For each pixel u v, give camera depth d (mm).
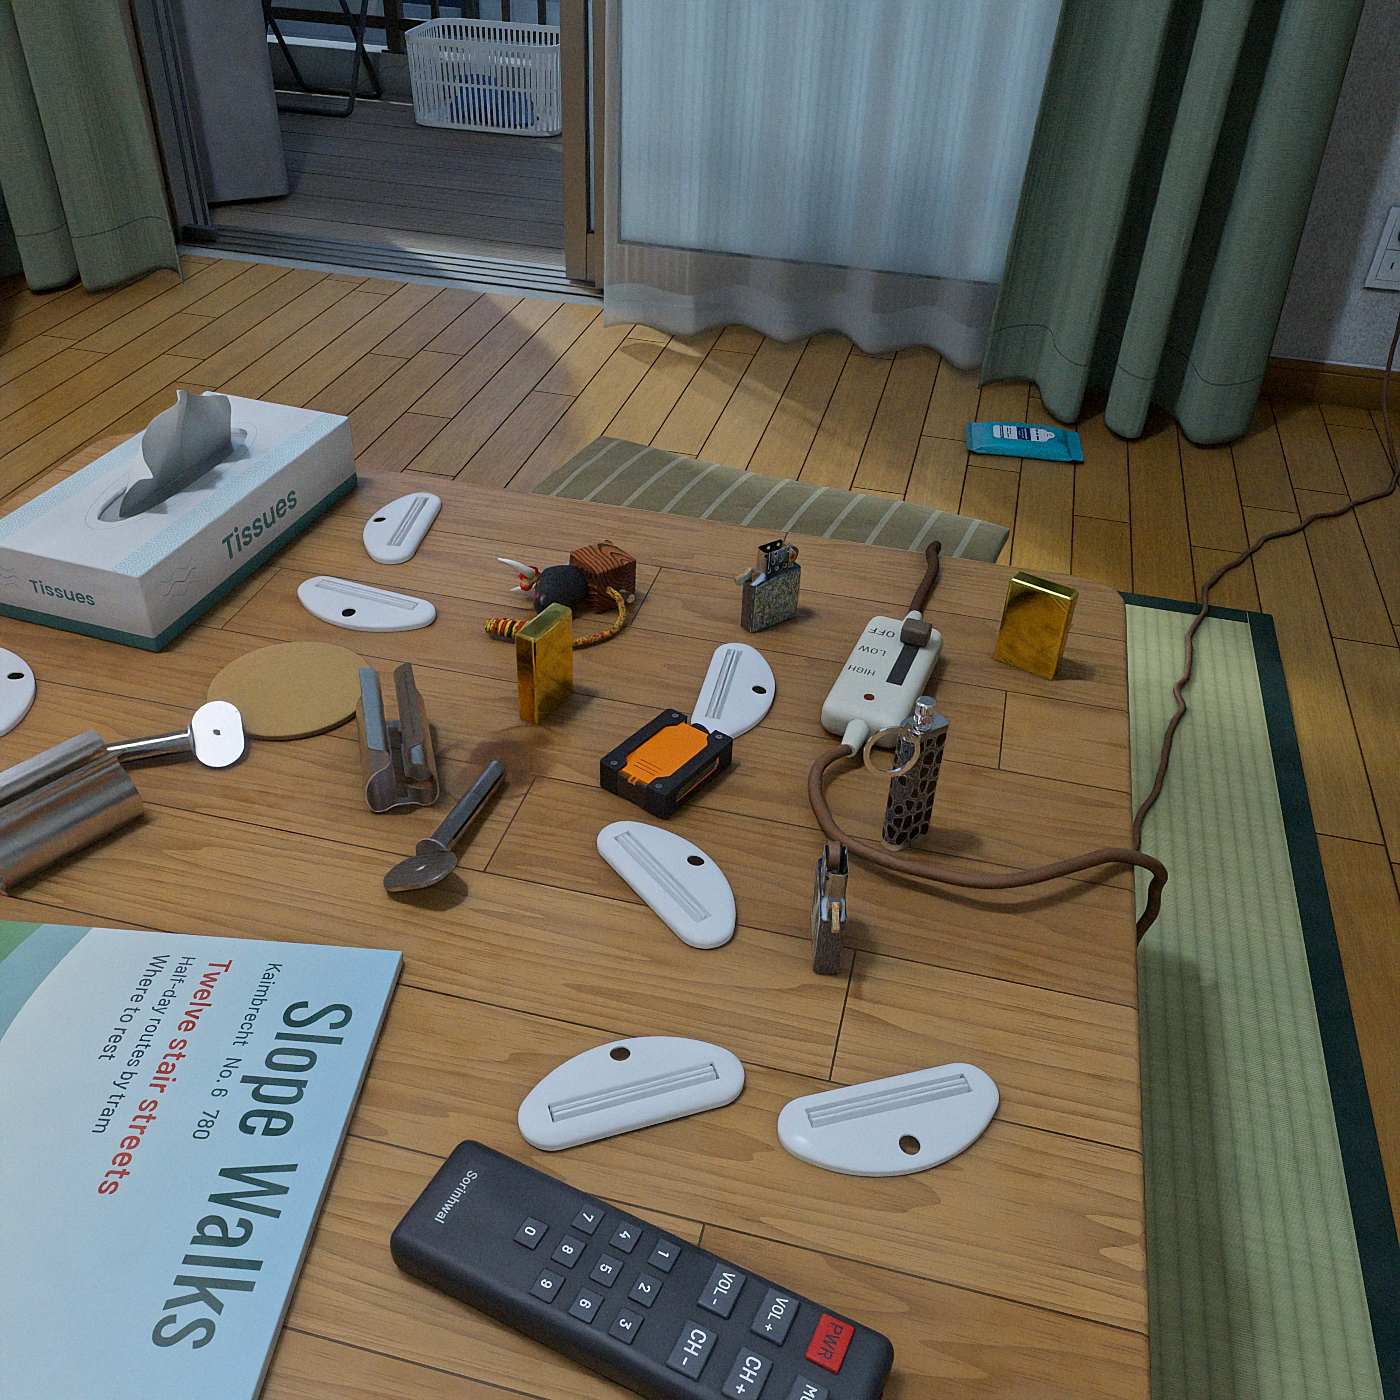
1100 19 1818
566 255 2437
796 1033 553
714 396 2074
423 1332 445
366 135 3280
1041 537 1742
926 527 1477
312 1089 514
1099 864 628
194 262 2485
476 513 907
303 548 860
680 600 826
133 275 2361
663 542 884
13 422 1907
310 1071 521
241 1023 539
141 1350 430
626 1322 430
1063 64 1831
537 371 2129
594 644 783
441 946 585
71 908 596
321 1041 533
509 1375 435
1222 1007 1096
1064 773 700
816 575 856
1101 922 612
